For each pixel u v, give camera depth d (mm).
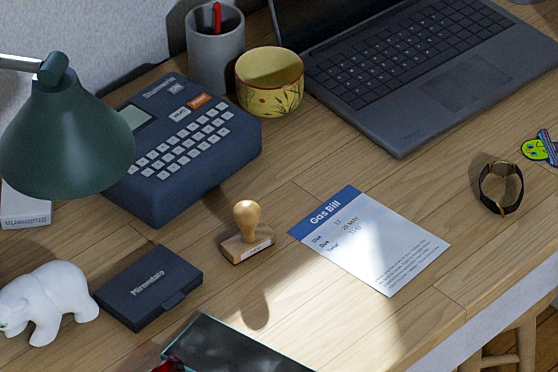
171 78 1655
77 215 1566
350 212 1561
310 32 1738
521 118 1678
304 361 1404
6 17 1558
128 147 1255
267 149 1643
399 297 1467
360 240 1529
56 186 1219
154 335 1433
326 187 1593
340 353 1411
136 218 1561
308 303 1463
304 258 1511
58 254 1521
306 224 1548
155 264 1483
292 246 1525
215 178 1578
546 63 1734
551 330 2347
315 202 1575
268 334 1432
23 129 1224
